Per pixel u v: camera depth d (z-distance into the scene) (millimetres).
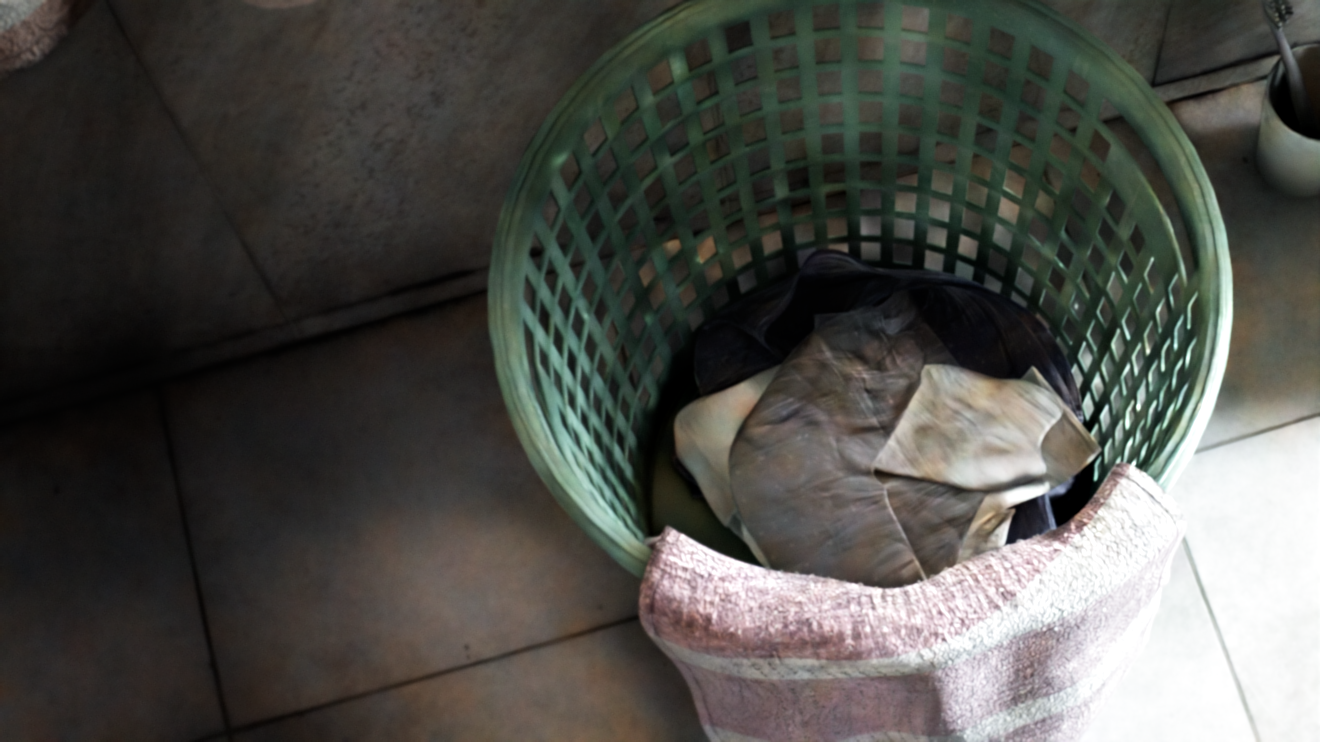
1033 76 1313
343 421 1517
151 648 1442
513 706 1443
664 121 1440
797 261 1520
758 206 1447
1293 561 1514
